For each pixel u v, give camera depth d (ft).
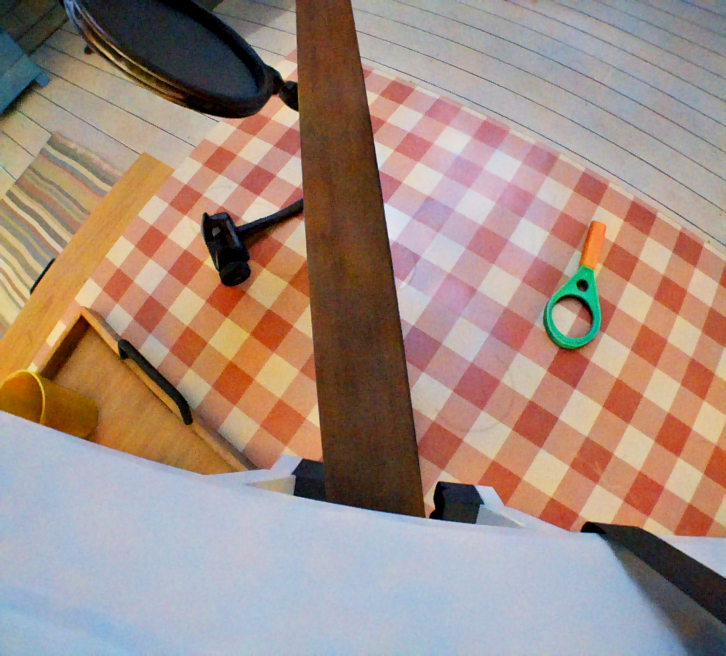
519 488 1.271
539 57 4.840
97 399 1.483
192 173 1.756
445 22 5.172
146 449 1.409
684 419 1.260
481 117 1.685
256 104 0.870
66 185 5.040
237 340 1.511
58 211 4.922
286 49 5.293
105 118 5.357
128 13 0.760
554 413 1.325
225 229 1.565
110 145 5.165
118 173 4.937
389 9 5.359
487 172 1.604
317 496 0.310
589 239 1.438
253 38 5.458
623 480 1.233
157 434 1.421
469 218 1.554
